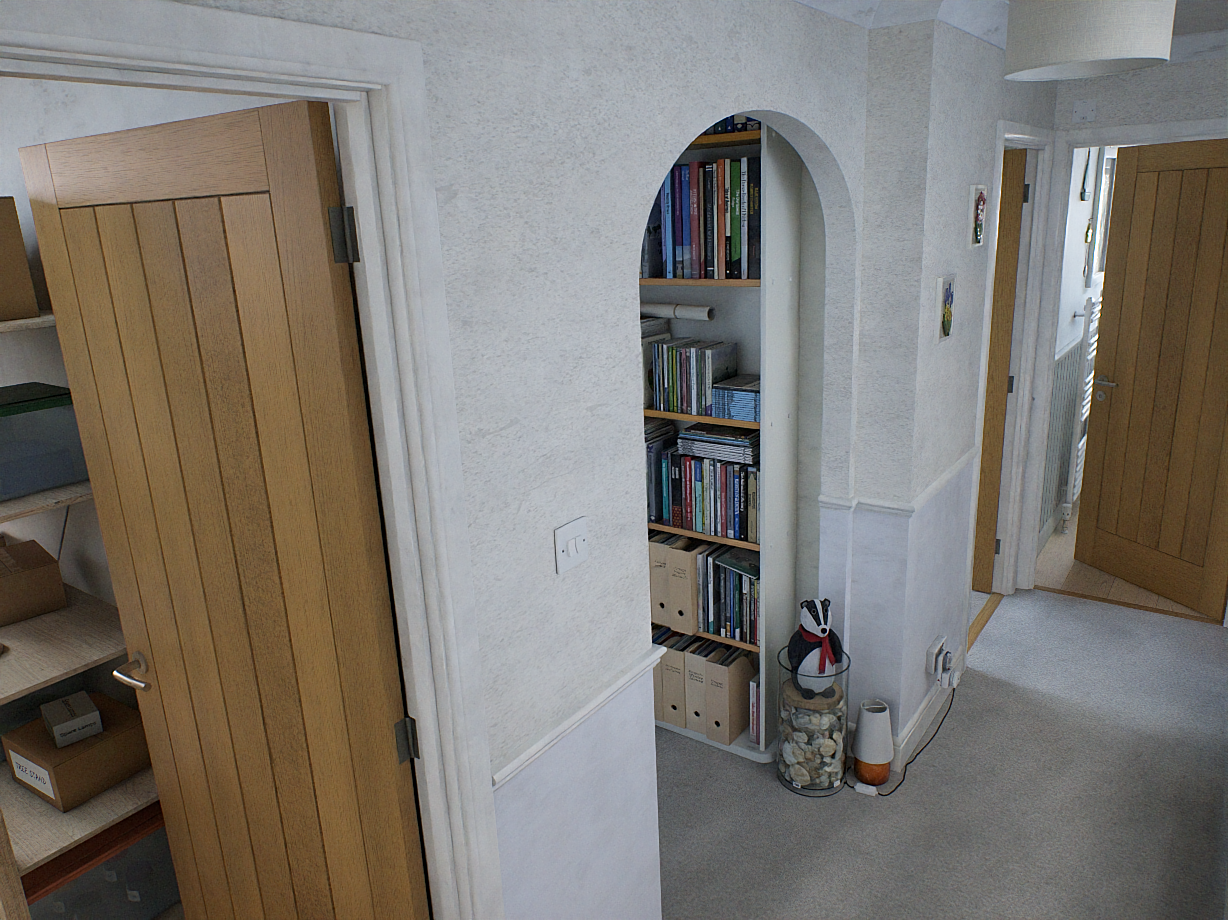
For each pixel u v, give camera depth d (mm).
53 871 2071
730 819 2689
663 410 2866
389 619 1384
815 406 2787
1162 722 3070
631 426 1683
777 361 2656
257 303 1325
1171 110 3374
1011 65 1795
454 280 1266
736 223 2539
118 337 1584
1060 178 3635
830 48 2191
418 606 1330
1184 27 3080
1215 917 2248
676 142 1686
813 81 2137
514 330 1382
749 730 3077
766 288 2535
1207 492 3715
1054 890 2359
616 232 1567
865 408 2644
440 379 1244
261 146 1228
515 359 1393
